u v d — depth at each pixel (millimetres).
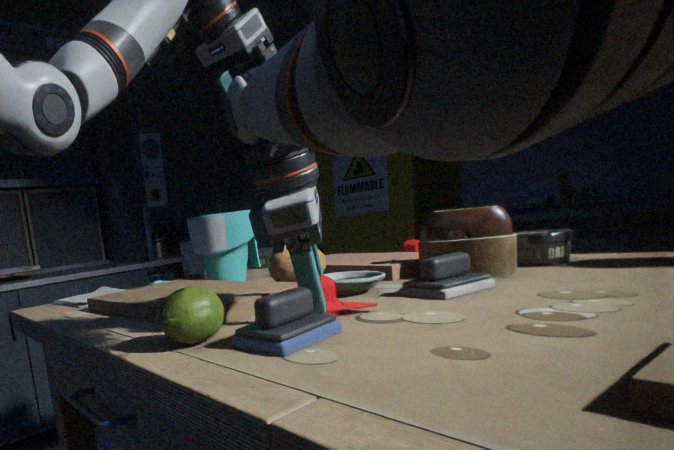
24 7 2640
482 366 266
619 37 78
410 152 126
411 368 277
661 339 273
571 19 77
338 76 129
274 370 306
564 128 102
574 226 1823
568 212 1524
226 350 371
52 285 2006
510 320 355
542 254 589
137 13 473
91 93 446
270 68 264
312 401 251
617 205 1444
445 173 2052
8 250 2423
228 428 262
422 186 1942
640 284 420
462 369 265
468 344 310
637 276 455
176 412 316
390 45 98
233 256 771
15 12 2613
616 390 214
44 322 638
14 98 387
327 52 129
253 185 3393
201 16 554
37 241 2524
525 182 1937
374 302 490
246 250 794
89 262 2673
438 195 2027
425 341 328
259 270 992
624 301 369
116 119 2325
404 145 122
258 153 394
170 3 498
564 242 586
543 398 216
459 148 109
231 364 331
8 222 2435
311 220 379
